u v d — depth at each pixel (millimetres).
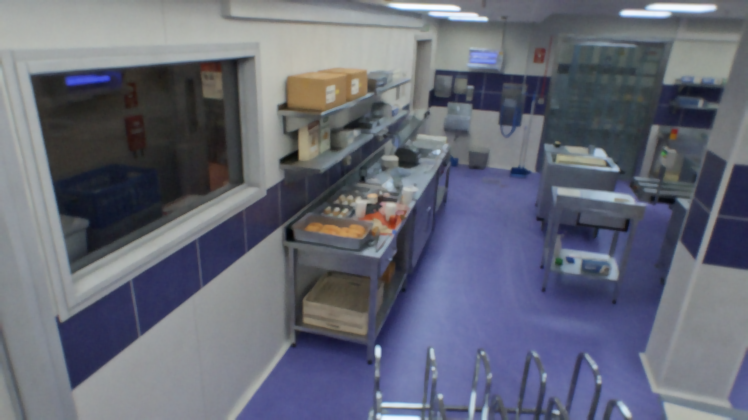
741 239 2962
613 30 7656
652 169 8107
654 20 7464
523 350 3796
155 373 2257
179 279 2329
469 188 7638
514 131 8590
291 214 3483
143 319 2124
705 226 3036
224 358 2851
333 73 3352
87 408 1888
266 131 2953
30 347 1636
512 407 3215
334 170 4234
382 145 5731
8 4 1391
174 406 2439
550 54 8017
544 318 4237
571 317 4272
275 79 2971
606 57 12012
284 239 3353
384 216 3876
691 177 6047
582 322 4205
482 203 6998
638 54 11804
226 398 2943
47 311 1646
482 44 8254
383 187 4390
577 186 5727
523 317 4237
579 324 4174
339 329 3584
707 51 7411
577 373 2728
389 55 5464
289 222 3469
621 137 12083
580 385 3448
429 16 7379
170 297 2283
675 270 3418
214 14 2303
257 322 3202
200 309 2538
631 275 5080
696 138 7565
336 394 3254
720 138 3009
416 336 3905
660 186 4717
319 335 3860
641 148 8104
